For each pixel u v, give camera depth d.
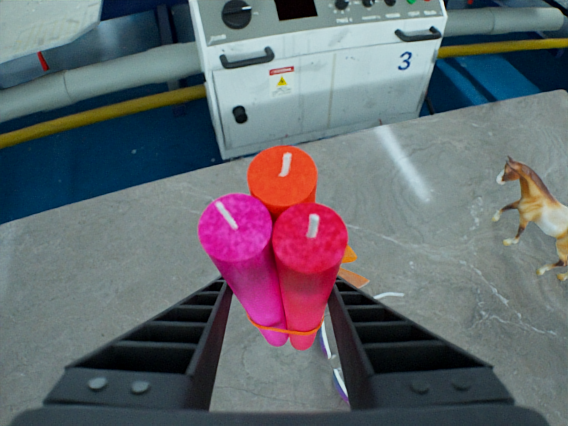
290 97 0.921
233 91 0.859
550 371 0.467
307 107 0.962
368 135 0.754
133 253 0.596
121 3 1.501
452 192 0.664
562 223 0.479
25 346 0.499
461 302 0.537
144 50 2.455
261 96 0.894
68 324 0.522
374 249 0.595
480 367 0.088
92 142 1.902
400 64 0.933
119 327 0.521
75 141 1.912
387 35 0.855
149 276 0.571
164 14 1.500
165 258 0.590
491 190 0.666
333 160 0.713
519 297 0.538
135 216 0.640
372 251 0.593
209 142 1.876
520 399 0.448
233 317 0.531
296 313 0.160
